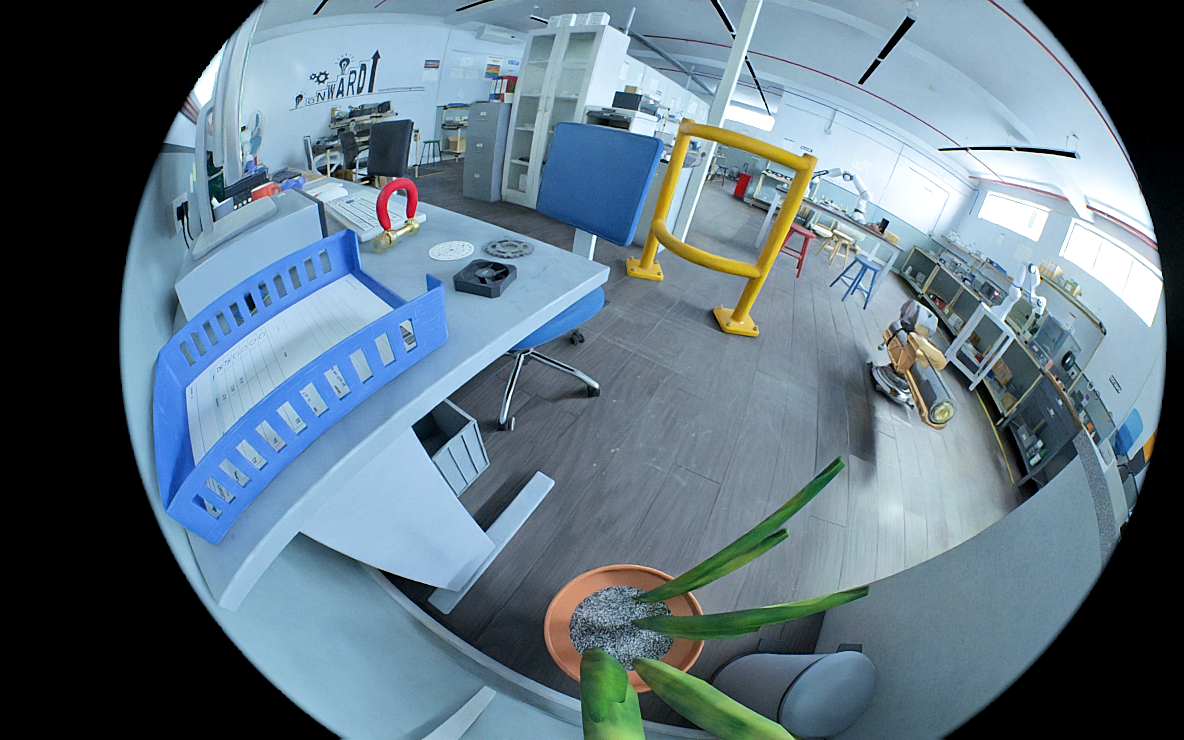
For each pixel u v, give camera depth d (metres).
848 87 3.156
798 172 1.251
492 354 0.286
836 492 1.025
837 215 2.651
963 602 0.225
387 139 1.138
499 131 2.275
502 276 0.372
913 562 0.744
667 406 1.233
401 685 0.106
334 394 0.157
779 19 1.907
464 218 0.501
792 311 2.200
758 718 0.103
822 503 0.977
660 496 0.920
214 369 0.115
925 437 1.386
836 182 4.915
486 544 0.572
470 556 0.509
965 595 0.235
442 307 0.237
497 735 0.098
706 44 3.539
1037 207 1.736
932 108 2.126
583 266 0.435
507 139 2.389
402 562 0.287
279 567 0.124
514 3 2.075
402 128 1.106
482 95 4.197
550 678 0.399
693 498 0.934
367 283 0.293
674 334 1.626
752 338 1.769
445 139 4.182
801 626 0.583
